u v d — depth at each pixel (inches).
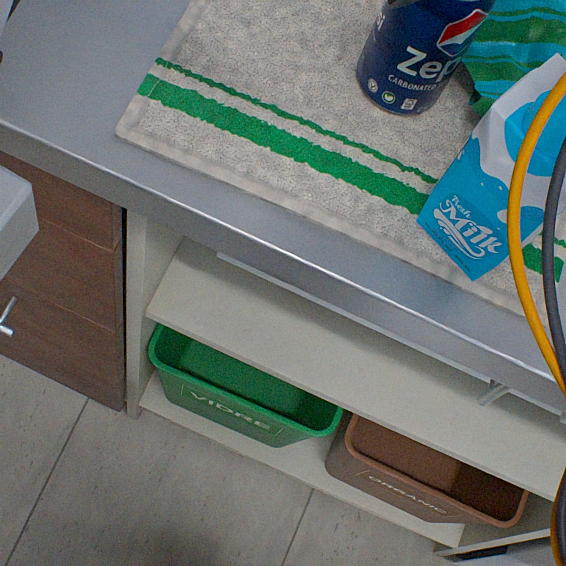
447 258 20.51
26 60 20.54
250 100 21.09
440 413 36.01
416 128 21.72
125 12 21.59
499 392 32.16
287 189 20.38
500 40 21.93
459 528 50.42
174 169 20.19
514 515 41.00
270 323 36.06
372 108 21.69
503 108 15.82
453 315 20.17
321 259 20.05
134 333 37.29
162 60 21.06
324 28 22.35
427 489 40.64
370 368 36.16
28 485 51.08
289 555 52.55
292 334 36.06
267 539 52.67
